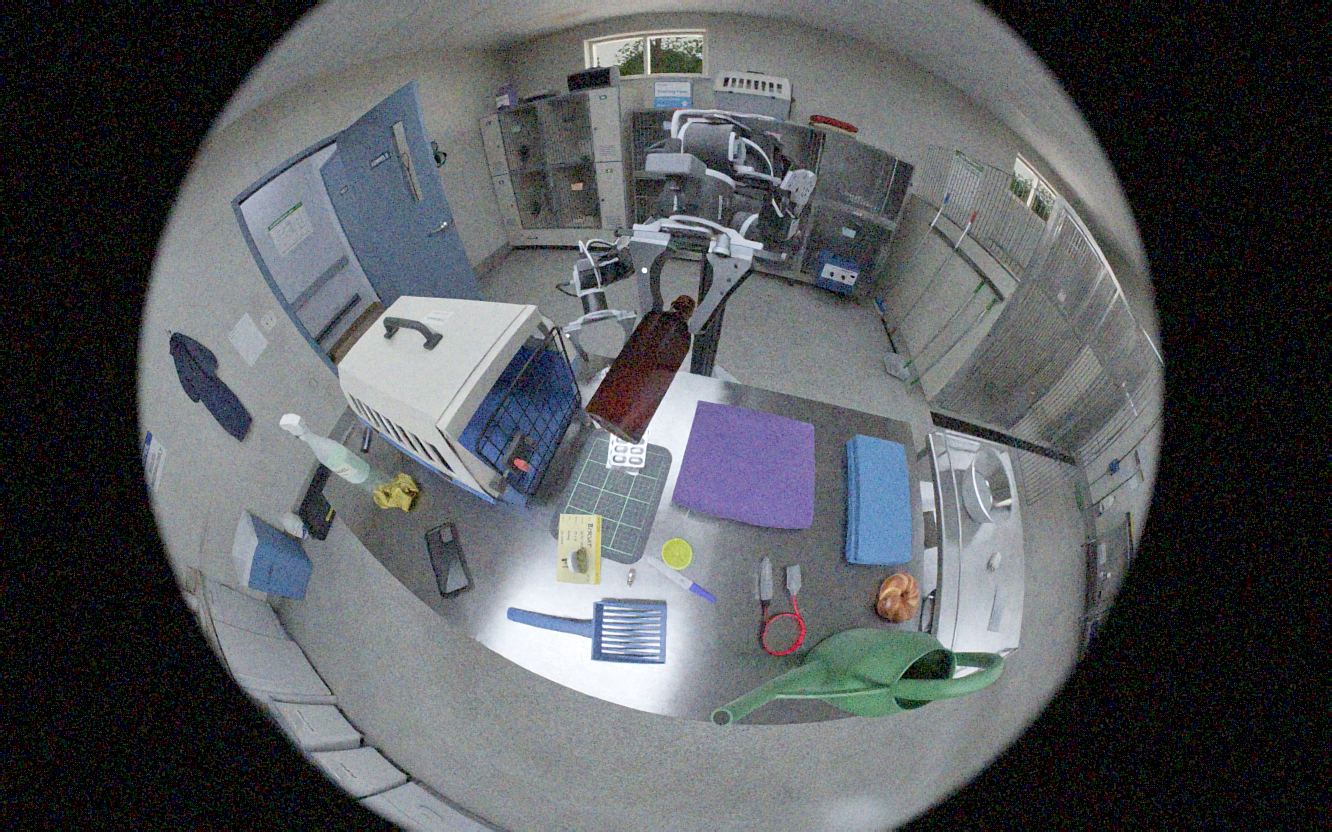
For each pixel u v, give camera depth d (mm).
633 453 550
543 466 554
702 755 542
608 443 584
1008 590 223
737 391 659
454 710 586
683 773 468
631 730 655
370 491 487
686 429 602
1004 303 850
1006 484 364
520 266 2892
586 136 2380
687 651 341
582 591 408
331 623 656
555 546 457
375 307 2717
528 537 464
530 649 334
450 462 338
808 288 2522
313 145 533
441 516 474
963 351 1275
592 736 622
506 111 1736
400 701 504
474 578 405
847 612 346
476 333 391
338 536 1065
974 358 1176
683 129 212
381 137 822
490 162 2220
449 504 492
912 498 460
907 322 2055
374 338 411
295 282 1452
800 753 455
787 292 2461
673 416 623
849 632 303
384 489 468
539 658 325
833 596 371
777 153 271
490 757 427
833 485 506
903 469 473
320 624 606
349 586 879
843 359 1936
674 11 1059
